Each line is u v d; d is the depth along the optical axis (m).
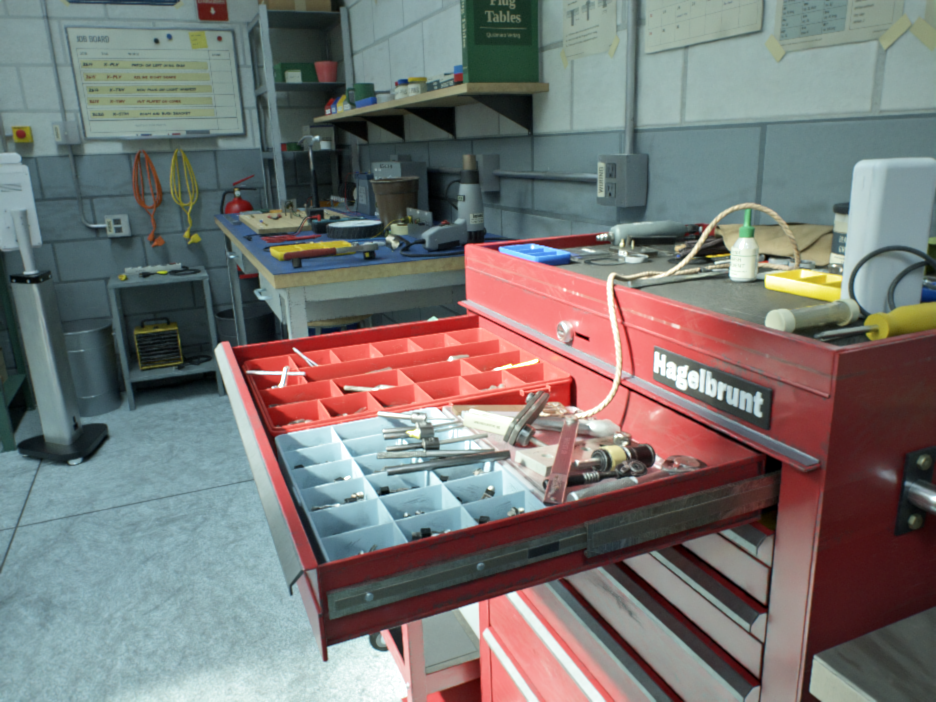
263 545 2.238
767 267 0.923
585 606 0.904
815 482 0.537
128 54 3.388
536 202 1.901
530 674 1.111
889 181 0.621
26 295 2.780
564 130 1.722
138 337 3.619
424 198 2.470
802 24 1.064
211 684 1.661
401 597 0.469
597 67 1.560
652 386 0.706
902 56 0.933
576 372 0.834
